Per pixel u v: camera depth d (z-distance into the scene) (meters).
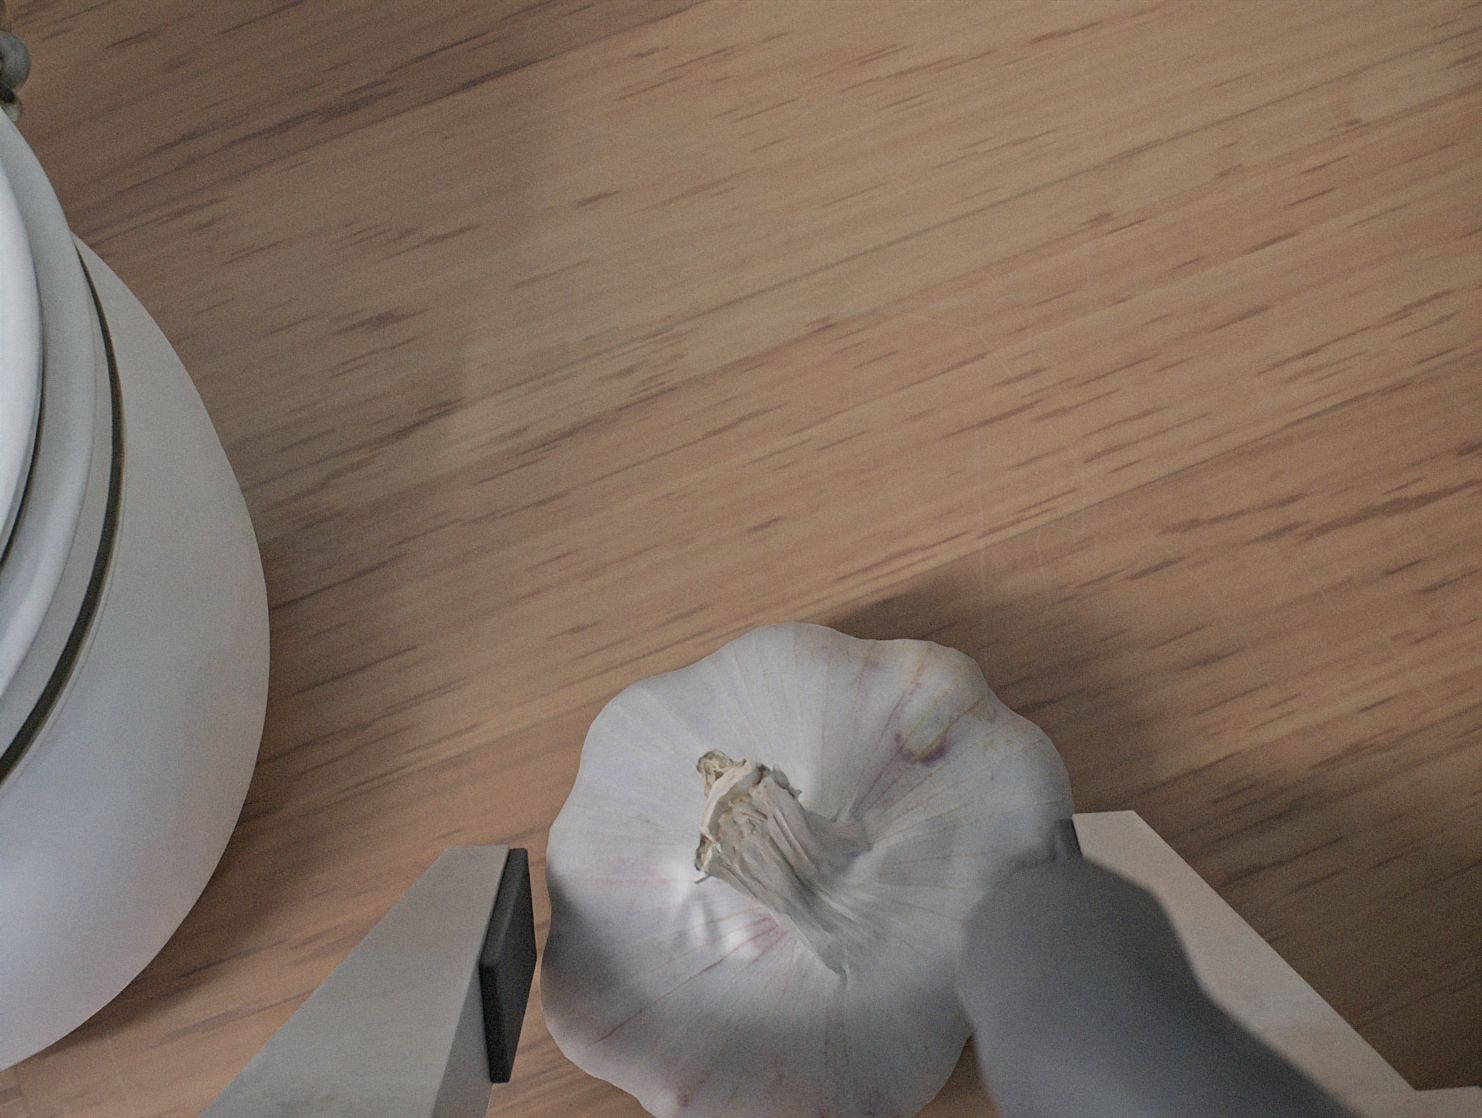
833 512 0.344
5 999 0.277
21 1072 0.324
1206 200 0.357
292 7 0.369
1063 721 0.335
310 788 0.334
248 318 0.354
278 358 0.352
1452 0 0.366
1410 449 0.345
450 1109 0.247
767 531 0.344
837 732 0.290
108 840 0.272
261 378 0.352
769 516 0.344
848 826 0.283
